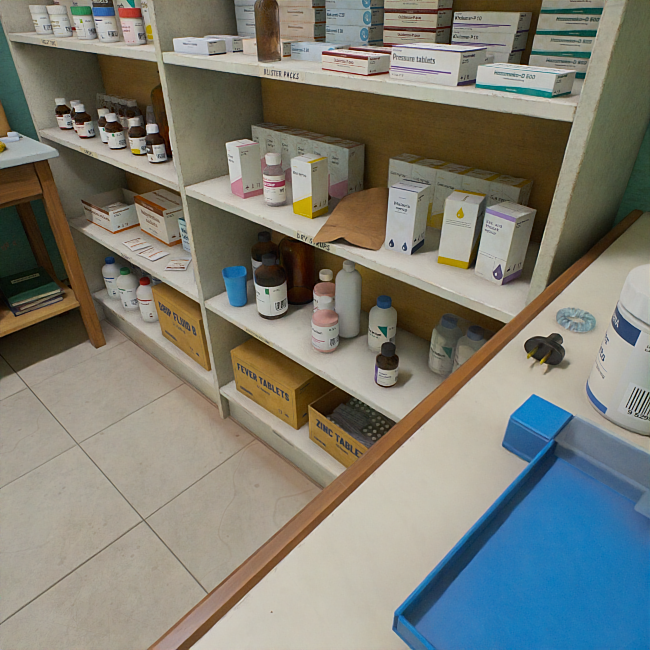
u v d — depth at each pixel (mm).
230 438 1593
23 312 1810
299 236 988
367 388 1087
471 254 839
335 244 931
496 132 901
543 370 465
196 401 1737
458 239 825
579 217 662
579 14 677
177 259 1597
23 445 1573
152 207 1660
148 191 1919
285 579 302
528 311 550
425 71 686
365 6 890
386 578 302
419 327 1237
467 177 898
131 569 1234
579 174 589
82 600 1172
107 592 1187
